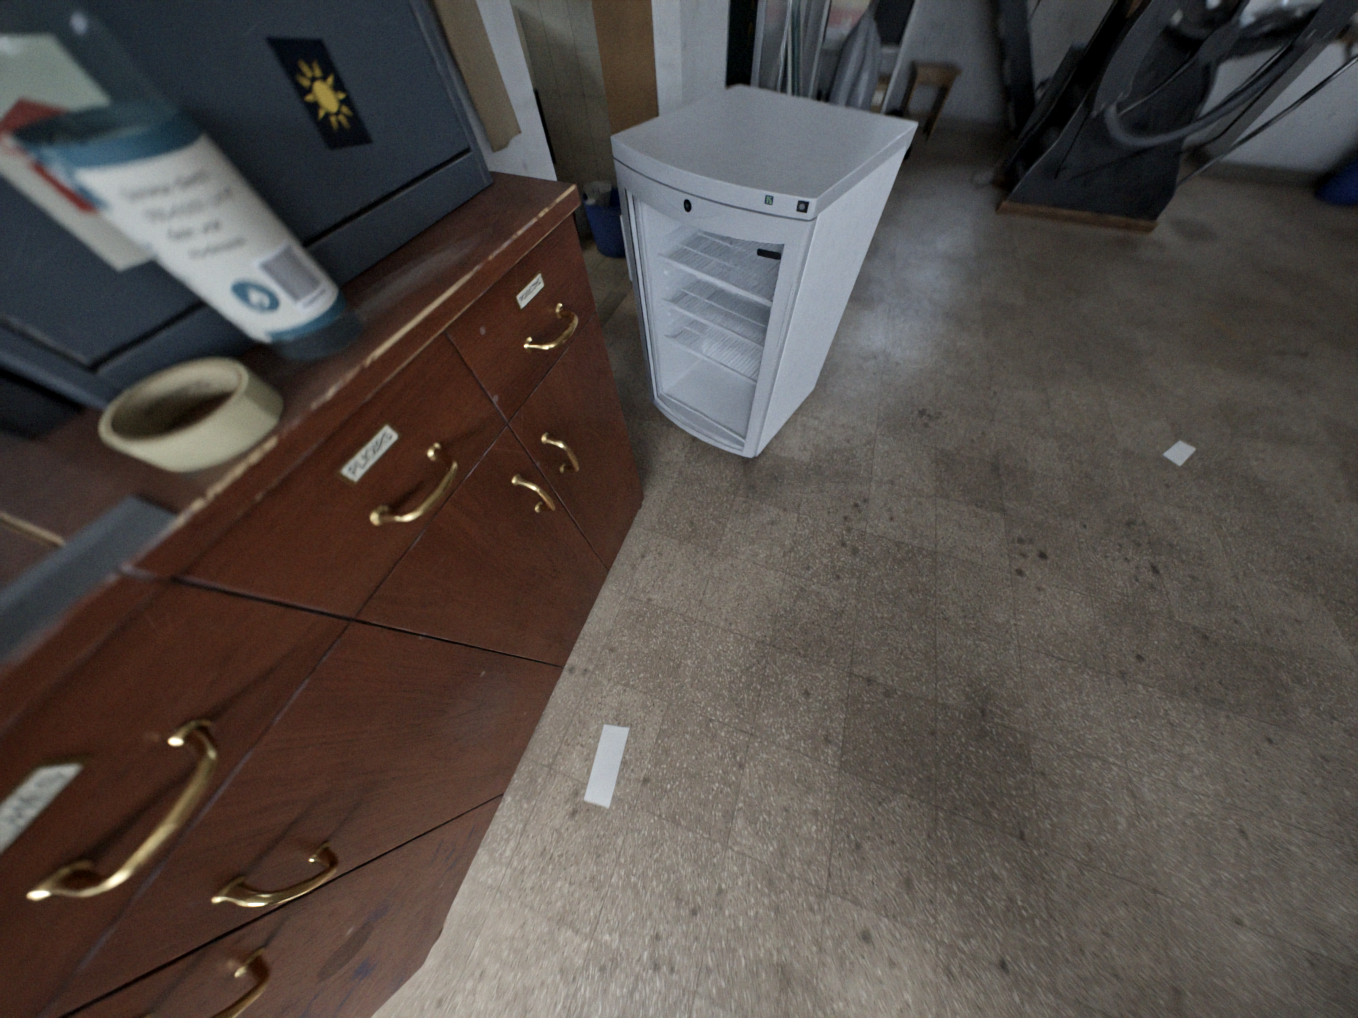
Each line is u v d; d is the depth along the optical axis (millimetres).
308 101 302
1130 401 1579
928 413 1538
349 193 344
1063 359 1715
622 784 905
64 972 246
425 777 550
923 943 772
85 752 228
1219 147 2745
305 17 288
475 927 781
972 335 1803
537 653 795
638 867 829
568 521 759
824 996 734
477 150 449
